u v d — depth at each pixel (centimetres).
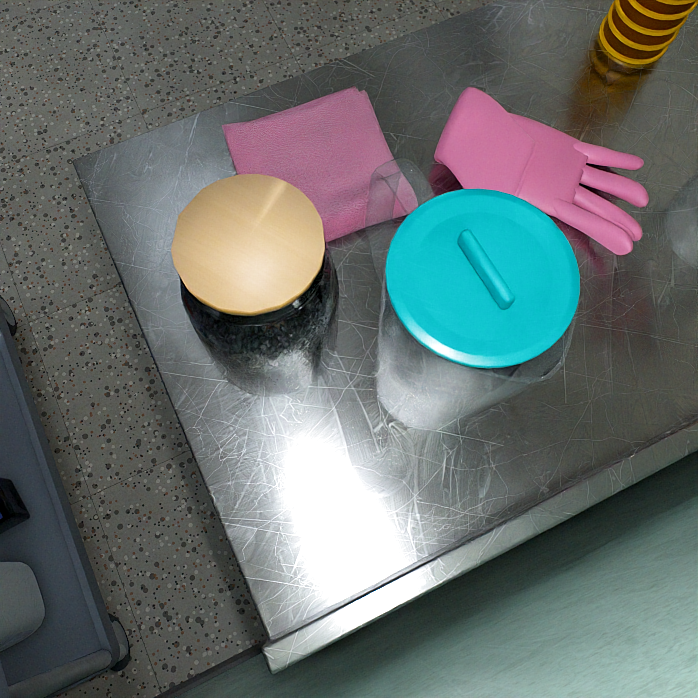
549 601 43.3
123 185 63.0
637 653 26.5
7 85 156.8
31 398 116.7
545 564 58.1
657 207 63.7
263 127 64.1
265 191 41.4
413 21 165.8
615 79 68.4
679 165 65.3
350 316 59.4
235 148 62.8
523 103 67.1
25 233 144.8
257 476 54.8
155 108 155.8
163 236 61.5
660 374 58.5
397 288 36.5
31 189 148.3
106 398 133.8
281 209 41.0
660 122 66.9
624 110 67.2
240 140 63.1
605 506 76.5
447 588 74.9
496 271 35.8
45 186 148.6
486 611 50.5
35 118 154.1
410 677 41.8
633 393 57.8
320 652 75.1
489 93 67.4
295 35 163.5
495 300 36.5
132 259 60.7
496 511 54.4
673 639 26.0
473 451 55.9
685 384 58.2
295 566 52.7
